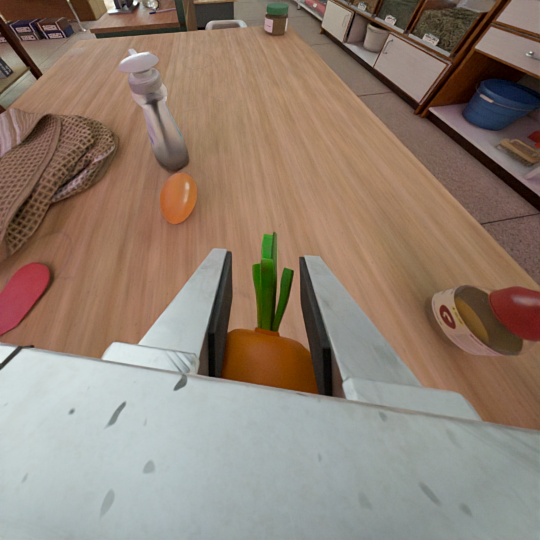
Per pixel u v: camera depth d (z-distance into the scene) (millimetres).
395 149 323
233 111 400
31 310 197
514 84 1279
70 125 328
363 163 306
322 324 55
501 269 210
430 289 200
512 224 995
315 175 294
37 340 182
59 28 2817
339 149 326
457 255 219
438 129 1456
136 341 180
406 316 187
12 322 189
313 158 315
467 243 227
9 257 230
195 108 410
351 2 2118
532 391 156
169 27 856
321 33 2749
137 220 255
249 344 62
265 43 625
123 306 197
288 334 181
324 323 54
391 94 1763
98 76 510
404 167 299
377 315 188
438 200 263
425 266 213
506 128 1307
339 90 440
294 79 476
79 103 432
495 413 149
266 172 299
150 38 679
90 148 326
